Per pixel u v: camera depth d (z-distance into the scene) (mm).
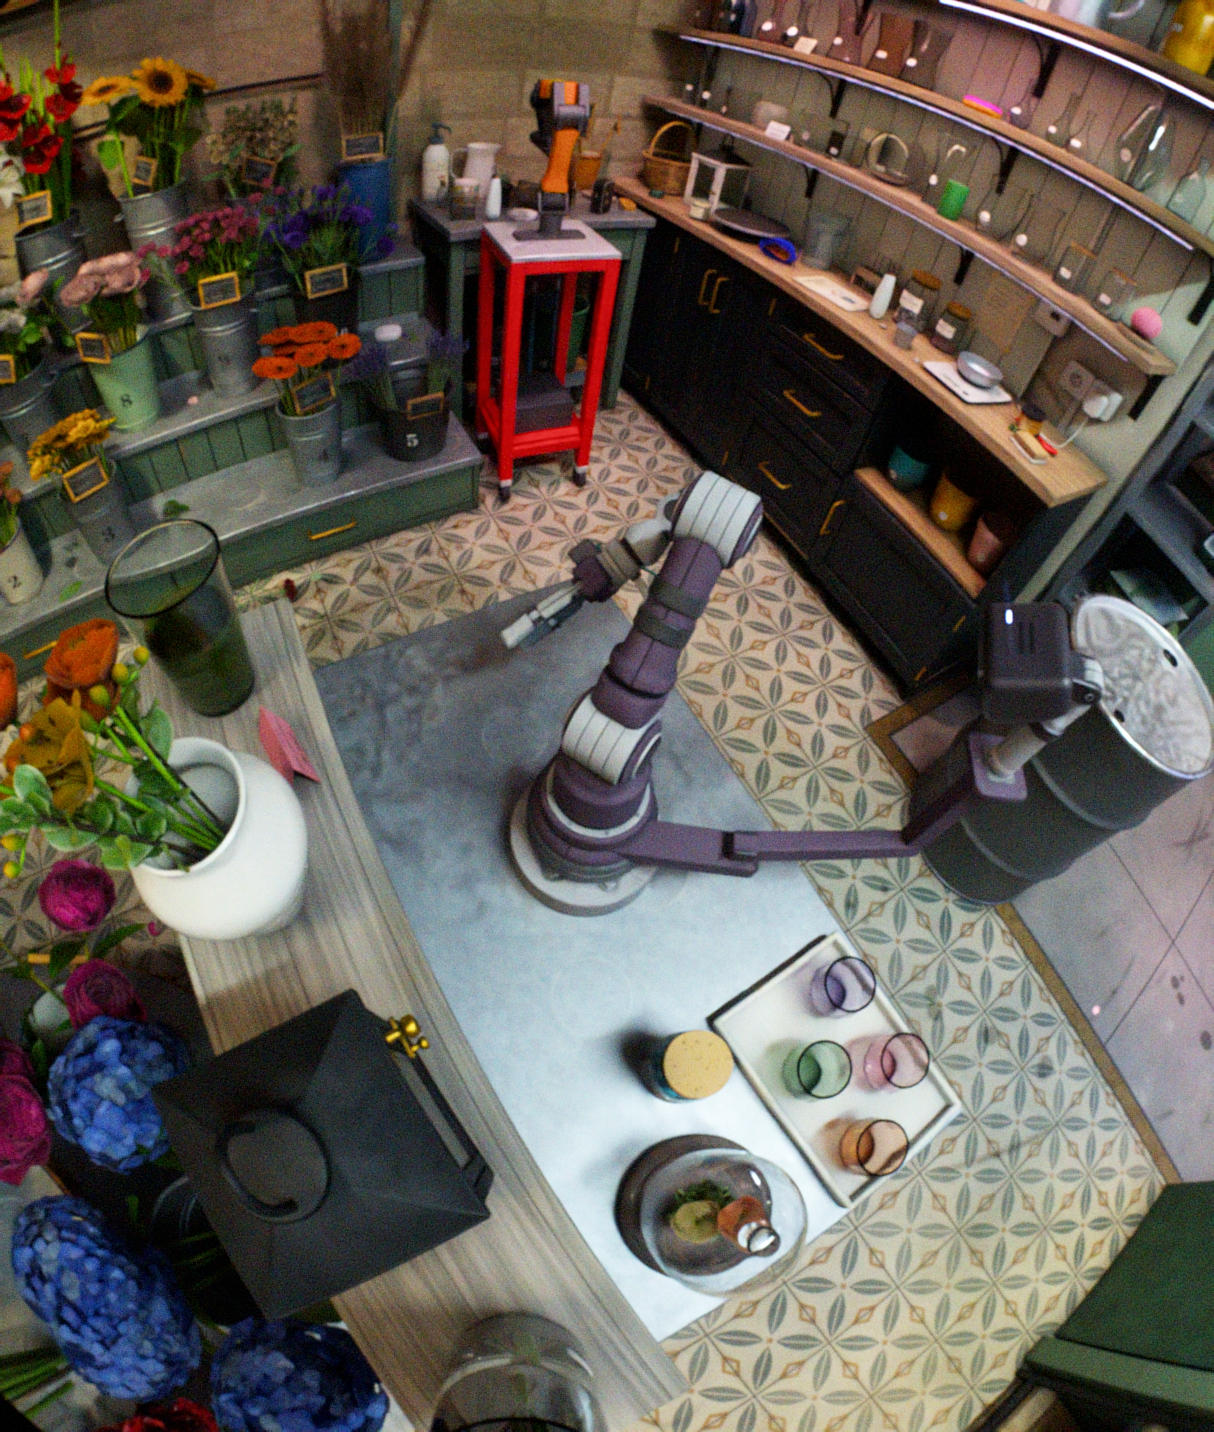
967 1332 966
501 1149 440
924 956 1509
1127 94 822
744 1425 832
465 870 723
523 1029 638
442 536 2007
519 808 727
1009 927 1581
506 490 2086
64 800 261
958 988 1470
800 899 769
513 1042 629
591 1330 364
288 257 1465
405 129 1576
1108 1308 901
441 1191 263
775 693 1880
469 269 1743
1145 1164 1210
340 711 803
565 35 1511
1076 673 425
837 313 1538
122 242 1329
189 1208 584
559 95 1180
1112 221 1038
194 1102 253
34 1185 453
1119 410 1290
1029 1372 862
